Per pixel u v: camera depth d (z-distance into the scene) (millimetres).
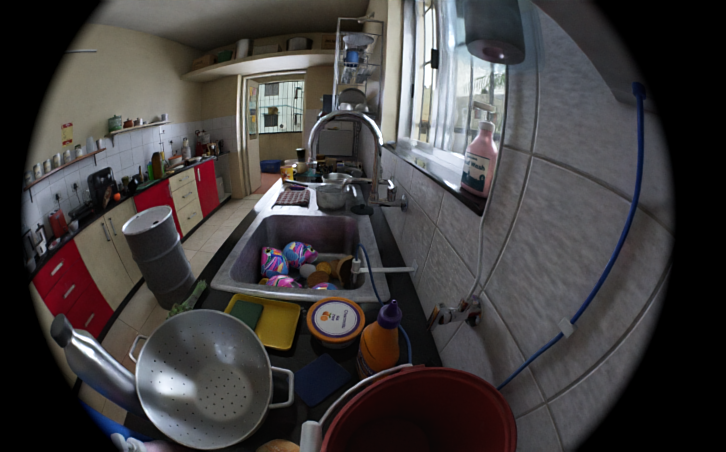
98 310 544
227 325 286
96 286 590
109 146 933
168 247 1046
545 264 140
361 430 196
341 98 1460
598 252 74
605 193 68
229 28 1585
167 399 132
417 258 525
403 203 637
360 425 196
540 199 154
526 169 173
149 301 1083
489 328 212
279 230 916
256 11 1349
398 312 225
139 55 868
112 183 899
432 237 443
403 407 196
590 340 56
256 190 3712
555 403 55
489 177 287
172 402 135
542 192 150
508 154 203
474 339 239
